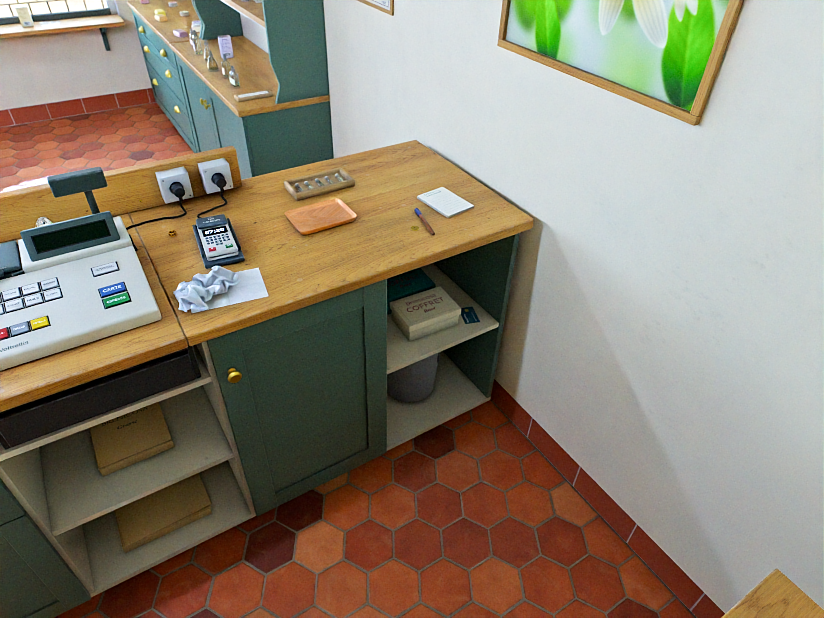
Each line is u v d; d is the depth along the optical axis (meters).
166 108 4.249
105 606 1.669
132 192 1.601
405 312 1.858
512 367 2.110
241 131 2.623
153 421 1.623
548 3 1.410
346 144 2.729
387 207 1.695
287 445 1.673
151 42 3.891
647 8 1.193
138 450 1.546
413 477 2.036
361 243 1.541
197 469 1.545
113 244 1.332
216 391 1.416
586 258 1.595
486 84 1.717
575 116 1.462
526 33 1.505
